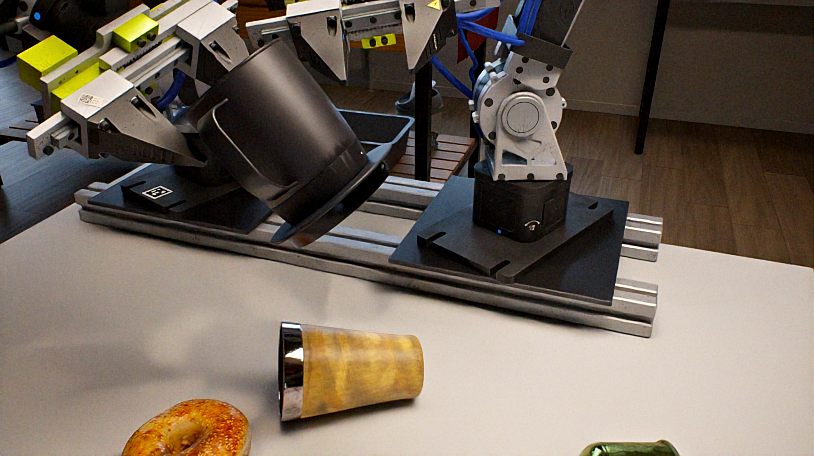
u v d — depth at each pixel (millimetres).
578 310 673
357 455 530
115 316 693
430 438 546
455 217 763
